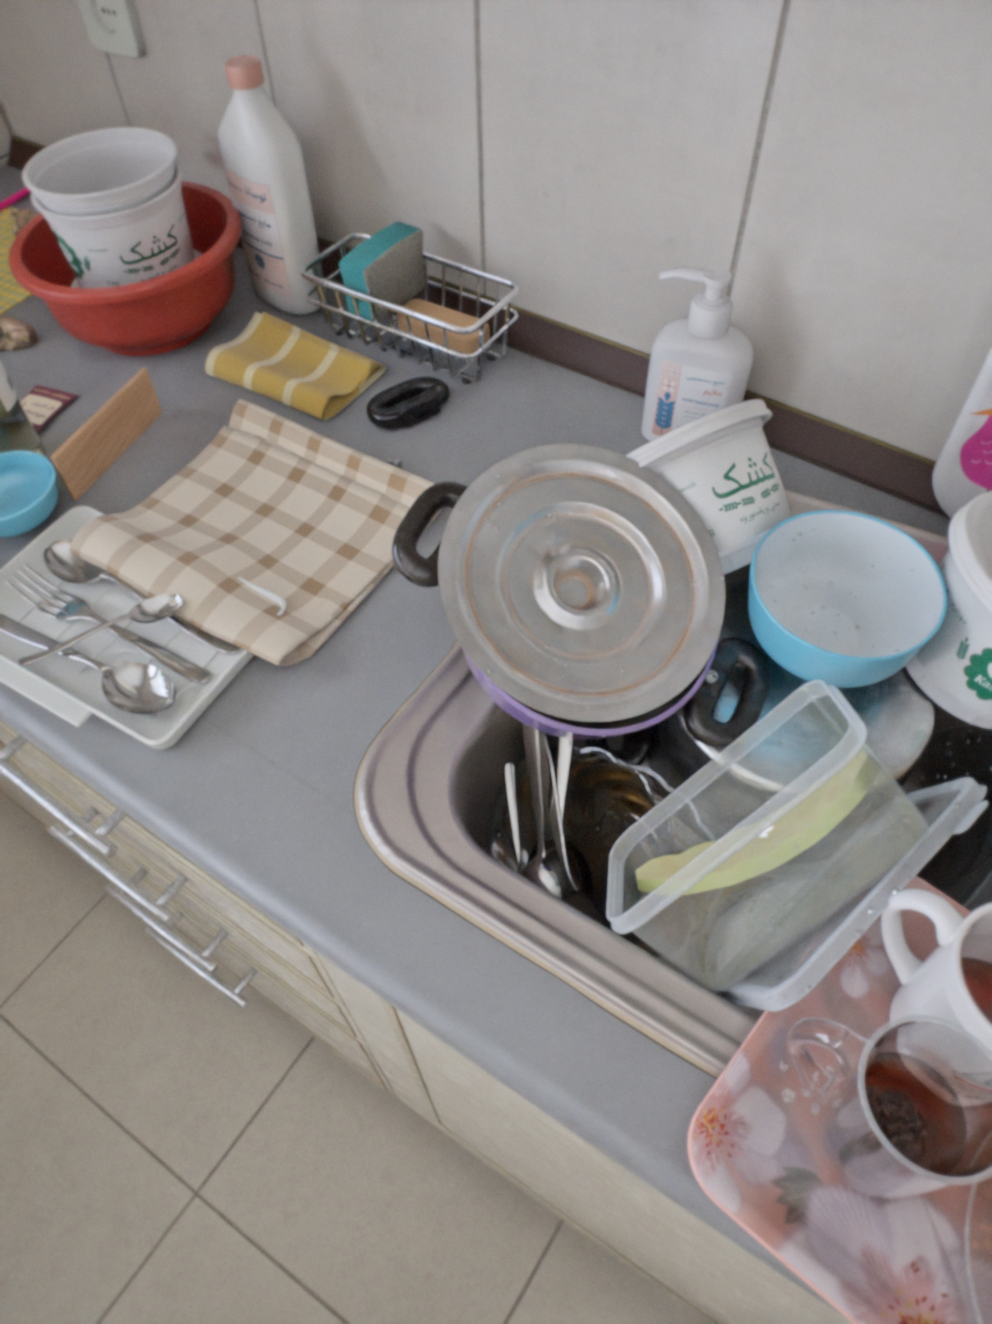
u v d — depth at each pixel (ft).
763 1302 2.263
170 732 1.994
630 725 2.022
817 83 1.960
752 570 1.939
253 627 2.147
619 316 2.715
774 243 2.280
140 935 4.784
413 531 1.962
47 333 3.052
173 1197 4.035
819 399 2.523
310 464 2.530
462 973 1.732
